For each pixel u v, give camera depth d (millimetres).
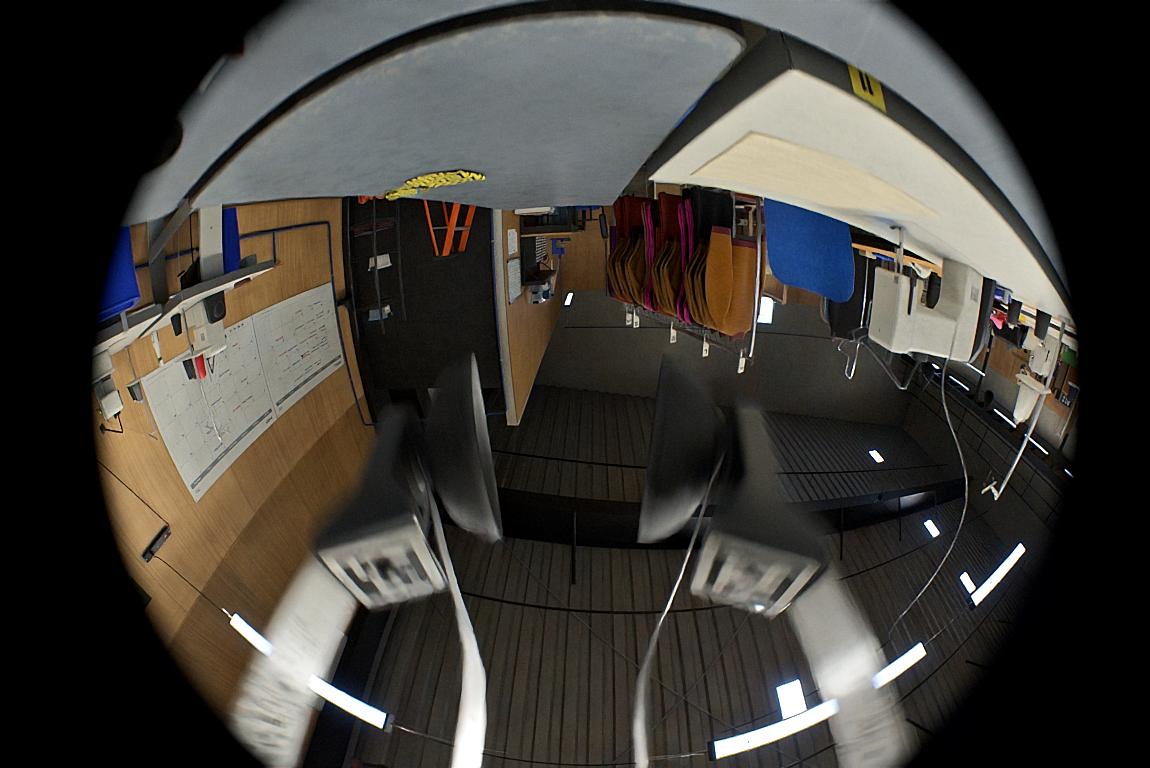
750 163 310
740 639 3514
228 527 1217
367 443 3684
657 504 58
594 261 8718
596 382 10186
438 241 3067
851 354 9489
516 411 3871
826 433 9485
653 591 4450
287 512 2028
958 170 75
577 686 2919
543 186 774
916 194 165
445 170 432
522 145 359
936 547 4164
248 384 1679
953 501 5641
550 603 4116
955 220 157
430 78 128
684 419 60
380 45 78
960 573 3051
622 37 104
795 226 954
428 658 2858
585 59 135
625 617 4029
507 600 3740
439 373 3690
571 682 2964
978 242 162
